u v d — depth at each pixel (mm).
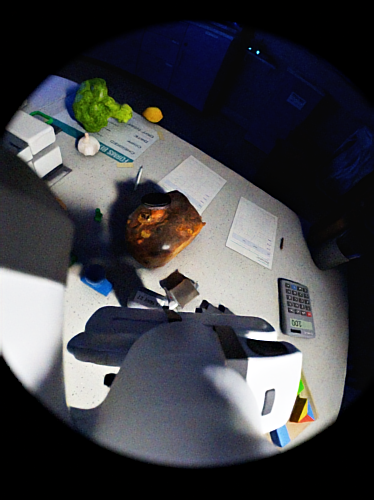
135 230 363
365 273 2017
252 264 525
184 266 451
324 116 2031
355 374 1359
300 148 1786
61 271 55
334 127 2067
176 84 1948
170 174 567
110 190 473
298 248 624
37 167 374
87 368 300
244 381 96
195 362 91
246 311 455
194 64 1736
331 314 548
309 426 372
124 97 1904
